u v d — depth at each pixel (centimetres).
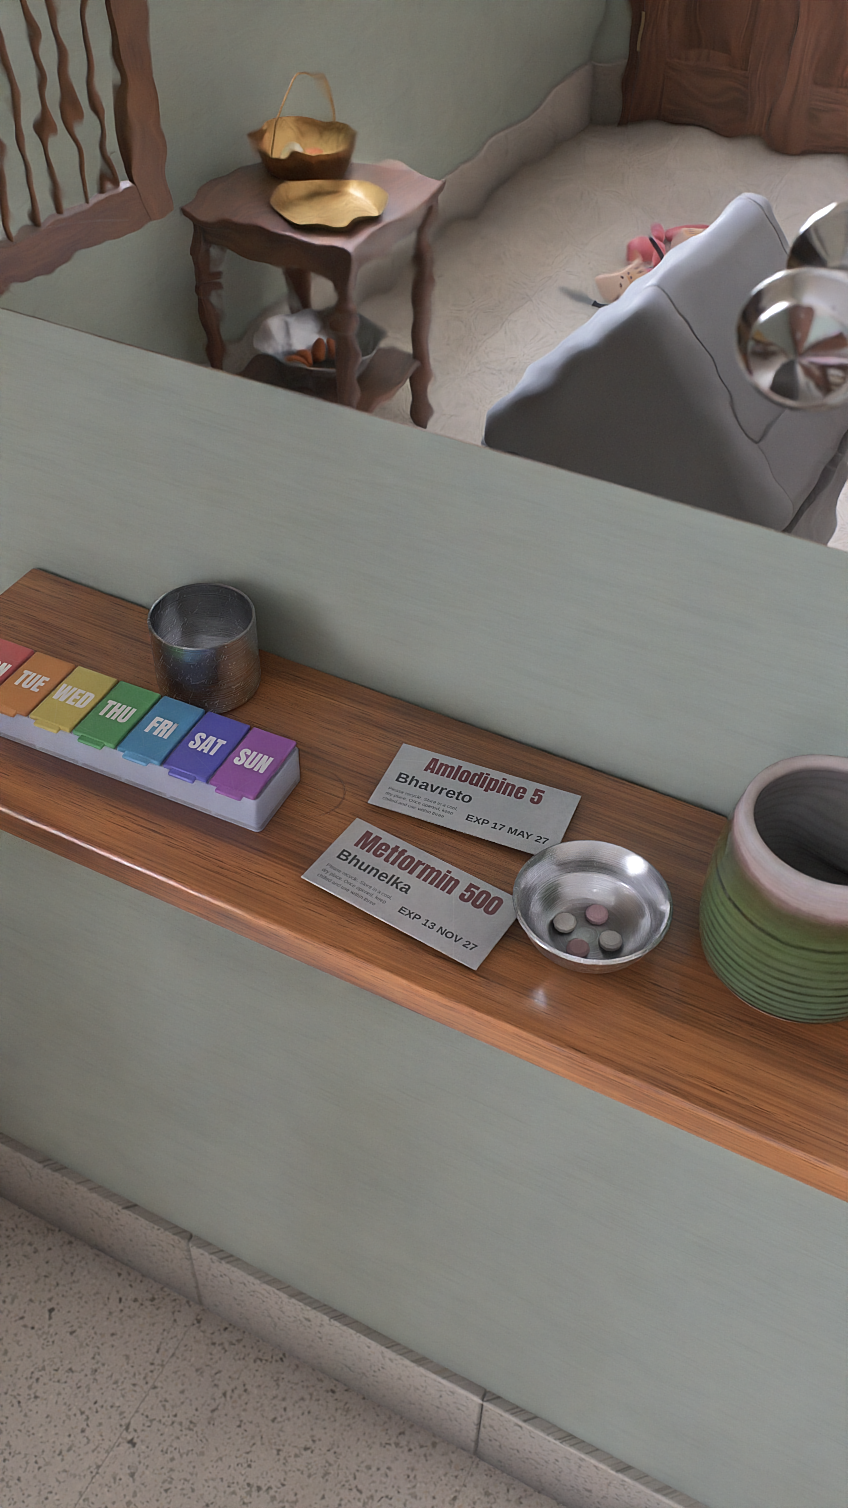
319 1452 139.1
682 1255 95.9
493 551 63.0
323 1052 101.6
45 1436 139.8
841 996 55.2
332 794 67.0
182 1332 147.6
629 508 58.0
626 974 59.5
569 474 58.3
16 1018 125.1
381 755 69.0
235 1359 145.7
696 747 64.9
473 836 65.2
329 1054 101.4
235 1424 140.9
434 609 67.2
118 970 109.0
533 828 64.9
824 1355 95.5
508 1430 129.8
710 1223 91.4
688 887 63.1
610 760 68.1
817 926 52.7
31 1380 143.7
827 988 54.7
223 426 66.0
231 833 65.0
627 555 59.6
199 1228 137.6
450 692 70.4
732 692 61.7
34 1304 149.5
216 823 65.5
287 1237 128.1
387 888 62.1
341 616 70.6
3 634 75.3
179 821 65.5
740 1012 58.2
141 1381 143.9
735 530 56.2
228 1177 125.5
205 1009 106.2
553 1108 91.5
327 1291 132.1
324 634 72.1
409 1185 109.0
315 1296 134.5
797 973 54.5
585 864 61.8
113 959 108.1
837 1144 53.8
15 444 74.0
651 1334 105.8
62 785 67.1
